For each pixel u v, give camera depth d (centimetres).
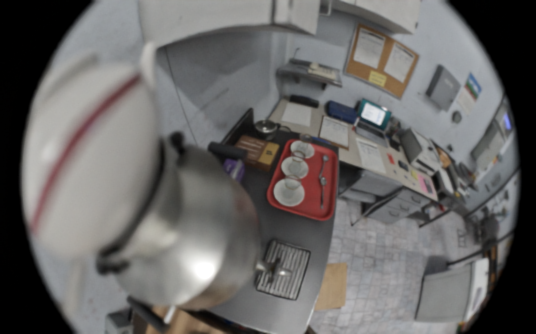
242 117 62.2
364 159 83.4
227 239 9.4
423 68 46.0
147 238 5.8
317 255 40.4
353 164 80.4
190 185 10.4
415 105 75.4
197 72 27.9
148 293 5.7
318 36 71.3
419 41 30.4
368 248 117.4
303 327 26.6
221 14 8.4
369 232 127.3
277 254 40.3
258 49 50.4
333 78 74.2
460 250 79.2
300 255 38.8
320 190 53.6
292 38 78.7
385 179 70.6
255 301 31.8
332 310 84.7
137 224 5.6
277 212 48.5
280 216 47.7
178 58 20.2
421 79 54.5
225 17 8.8
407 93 72.7
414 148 79.7
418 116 80.6
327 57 83.8
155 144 5.4
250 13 8.2
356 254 114.9
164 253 7.2
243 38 36.8
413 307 62.4
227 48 32.9
